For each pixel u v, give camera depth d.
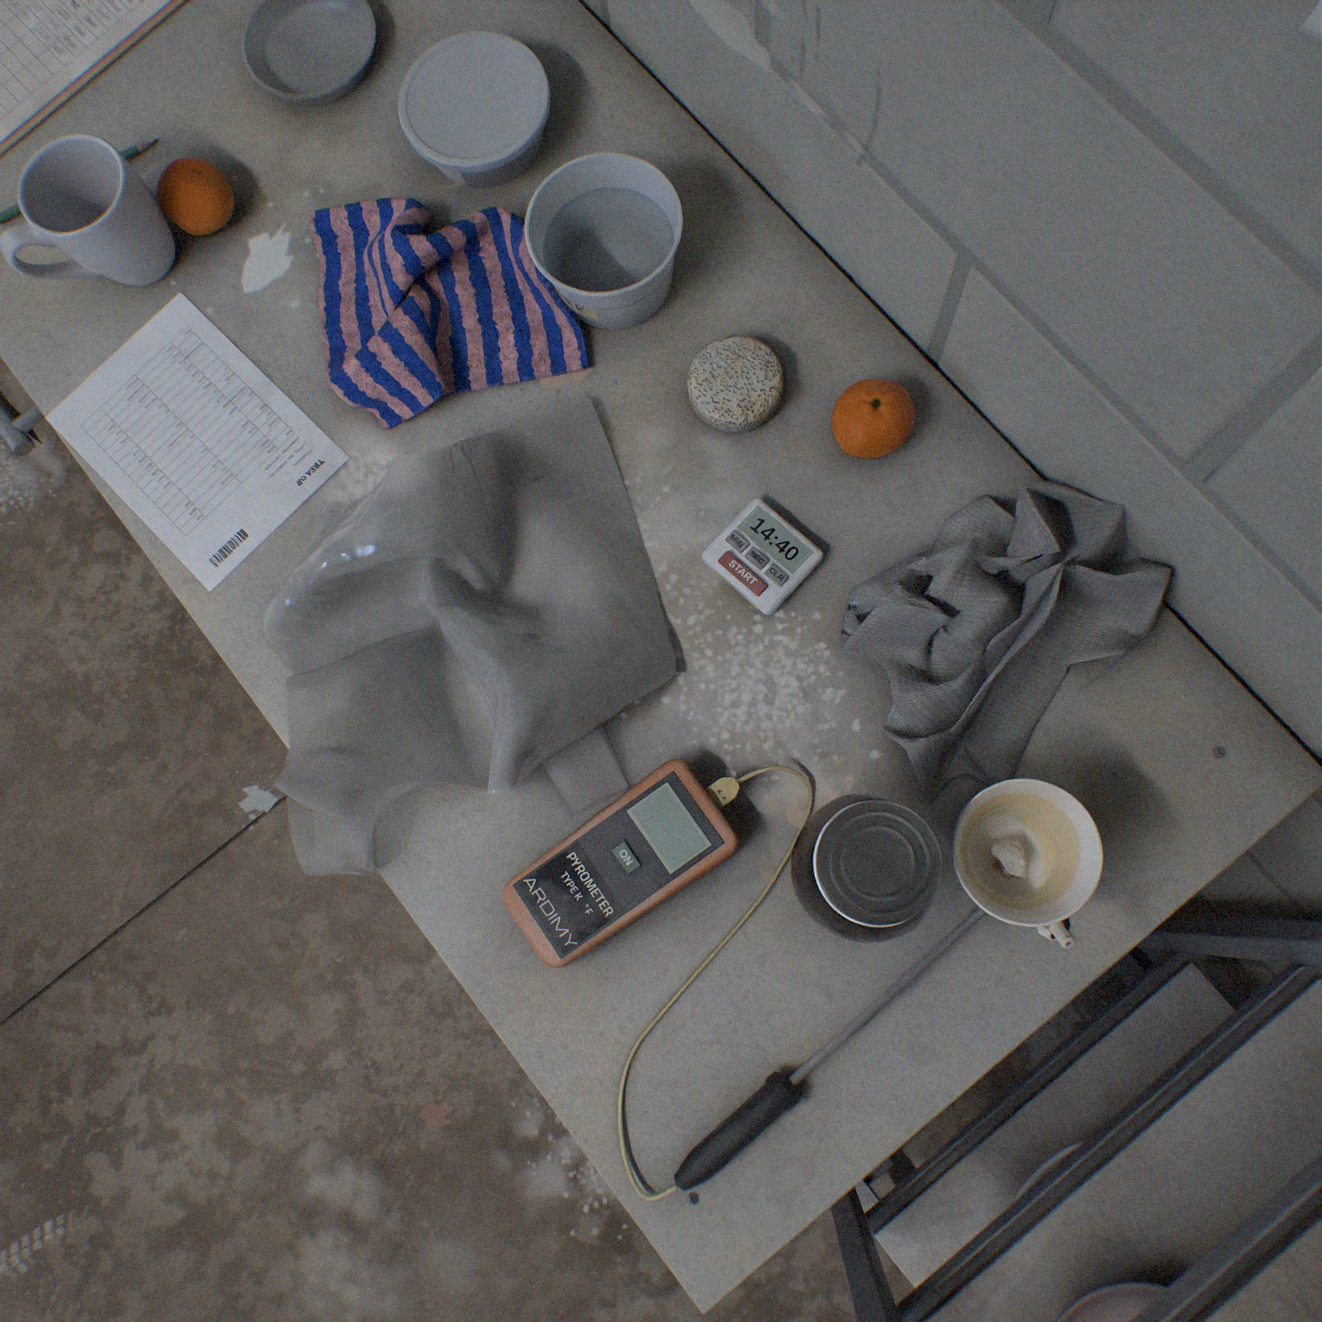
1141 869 0.805
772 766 0.821
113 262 0.903
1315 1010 0.912
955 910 0.810
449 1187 1.620
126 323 0.958
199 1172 1.652
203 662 1.805
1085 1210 0.898
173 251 0.954
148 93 1.001
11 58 1.014
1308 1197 0.628
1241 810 0.807
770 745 0.843
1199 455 0.692
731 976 0.814
